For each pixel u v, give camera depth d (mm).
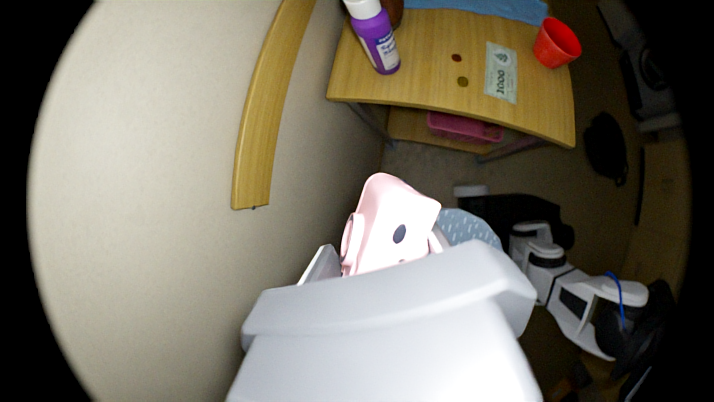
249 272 326
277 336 54
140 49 72
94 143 62
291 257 465
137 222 125
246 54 210
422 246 106
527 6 228
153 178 141
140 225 129
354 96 405
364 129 794
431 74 353
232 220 275
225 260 267
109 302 77
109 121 73
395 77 375
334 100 437
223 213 255
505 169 987
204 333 217
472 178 1055
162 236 160
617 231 669
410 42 354
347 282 68
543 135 297
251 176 282
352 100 422
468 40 314
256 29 203
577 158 796
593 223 775
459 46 323
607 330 128
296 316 59
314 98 413
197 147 191
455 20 312
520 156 946
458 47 324
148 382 87
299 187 446
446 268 57
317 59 375
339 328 51
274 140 313
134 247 121
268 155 309
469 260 56
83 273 51
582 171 789
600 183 730
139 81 90
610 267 696
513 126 324
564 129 272
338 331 51
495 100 320
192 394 155
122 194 105
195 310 206
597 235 762
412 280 58
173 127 151
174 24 92
